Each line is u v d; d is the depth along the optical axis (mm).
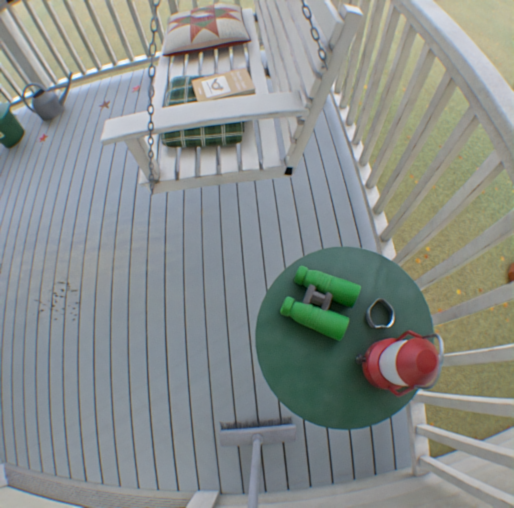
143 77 1775
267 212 1355
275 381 624
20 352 1154
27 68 1451
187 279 1258
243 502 873
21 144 1648
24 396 1079
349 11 451
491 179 521
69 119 1683
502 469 649
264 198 1381
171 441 1025
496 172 496
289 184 1404
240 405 1072
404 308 667
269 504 832
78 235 1360
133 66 1704
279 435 930
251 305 1210
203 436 1031
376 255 716
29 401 1071
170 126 680
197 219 1357
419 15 547
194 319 1197
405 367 447
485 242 546
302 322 635
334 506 763
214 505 841
